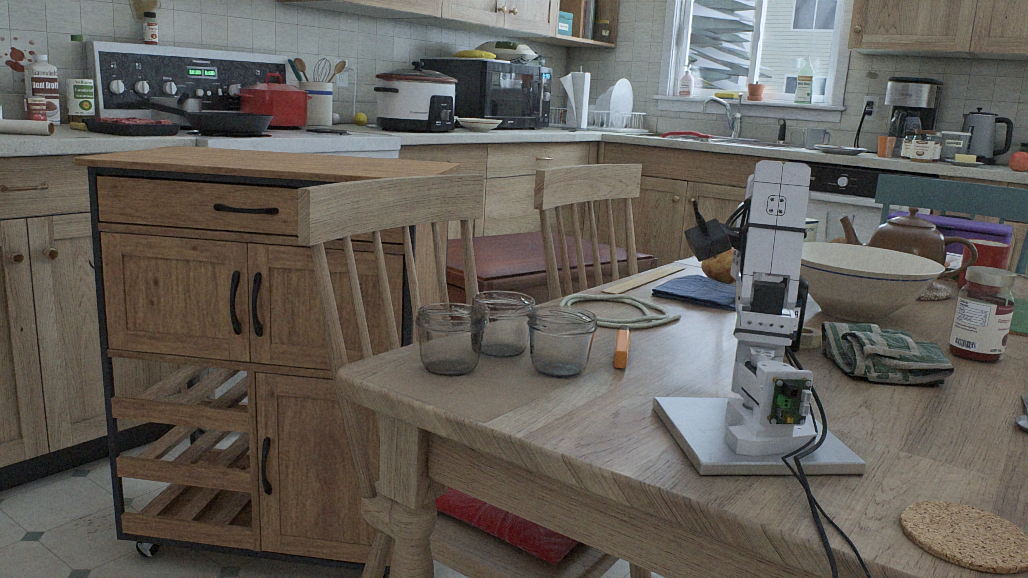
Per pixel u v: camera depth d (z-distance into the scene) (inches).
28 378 76.36
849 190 130.60
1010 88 133.93
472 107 137.35
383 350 60.85
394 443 35.93
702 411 31.63
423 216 53.56
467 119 127.38
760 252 30.03
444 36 149.32
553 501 31.99
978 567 22.07
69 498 78.63
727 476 27.26
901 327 48.20
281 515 65.65
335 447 63.56
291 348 61.64
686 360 39.53
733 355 40.77
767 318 29.79
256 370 62.43
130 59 98.91
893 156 138.64
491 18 140.26
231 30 112.86
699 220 36.27
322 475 64.30
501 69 137.44
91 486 81.28
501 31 150.97
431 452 35.68
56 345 78.05
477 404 32.34
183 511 70.62
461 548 43.07
